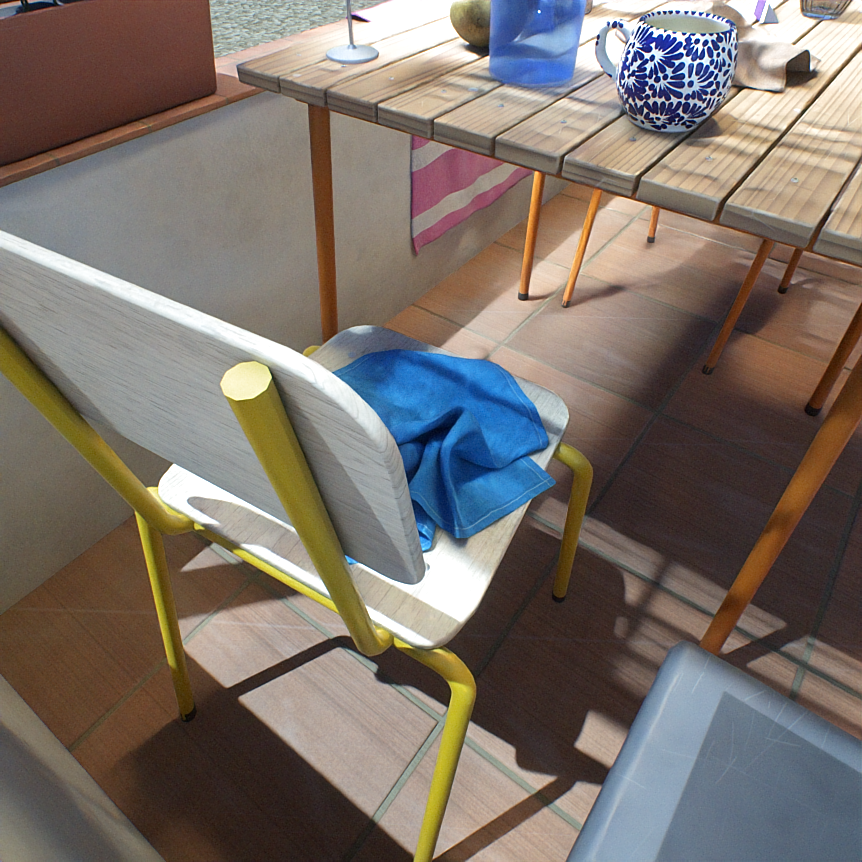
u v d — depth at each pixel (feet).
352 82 2.267
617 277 5.758
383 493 0.917
